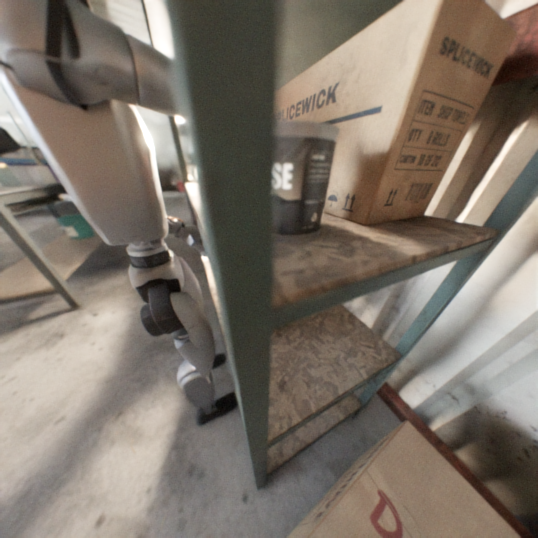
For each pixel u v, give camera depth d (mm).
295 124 158
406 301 705
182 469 632
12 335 1103
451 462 658
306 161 175
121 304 1371
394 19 204
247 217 80
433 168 300
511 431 501
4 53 160
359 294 179
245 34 51
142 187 304
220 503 570
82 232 1955
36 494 577
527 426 471
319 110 326
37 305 1340
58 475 613
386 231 277
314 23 399
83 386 860
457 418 613
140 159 291
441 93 226
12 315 1247
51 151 235
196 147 59
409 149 252
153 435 710
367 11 365
